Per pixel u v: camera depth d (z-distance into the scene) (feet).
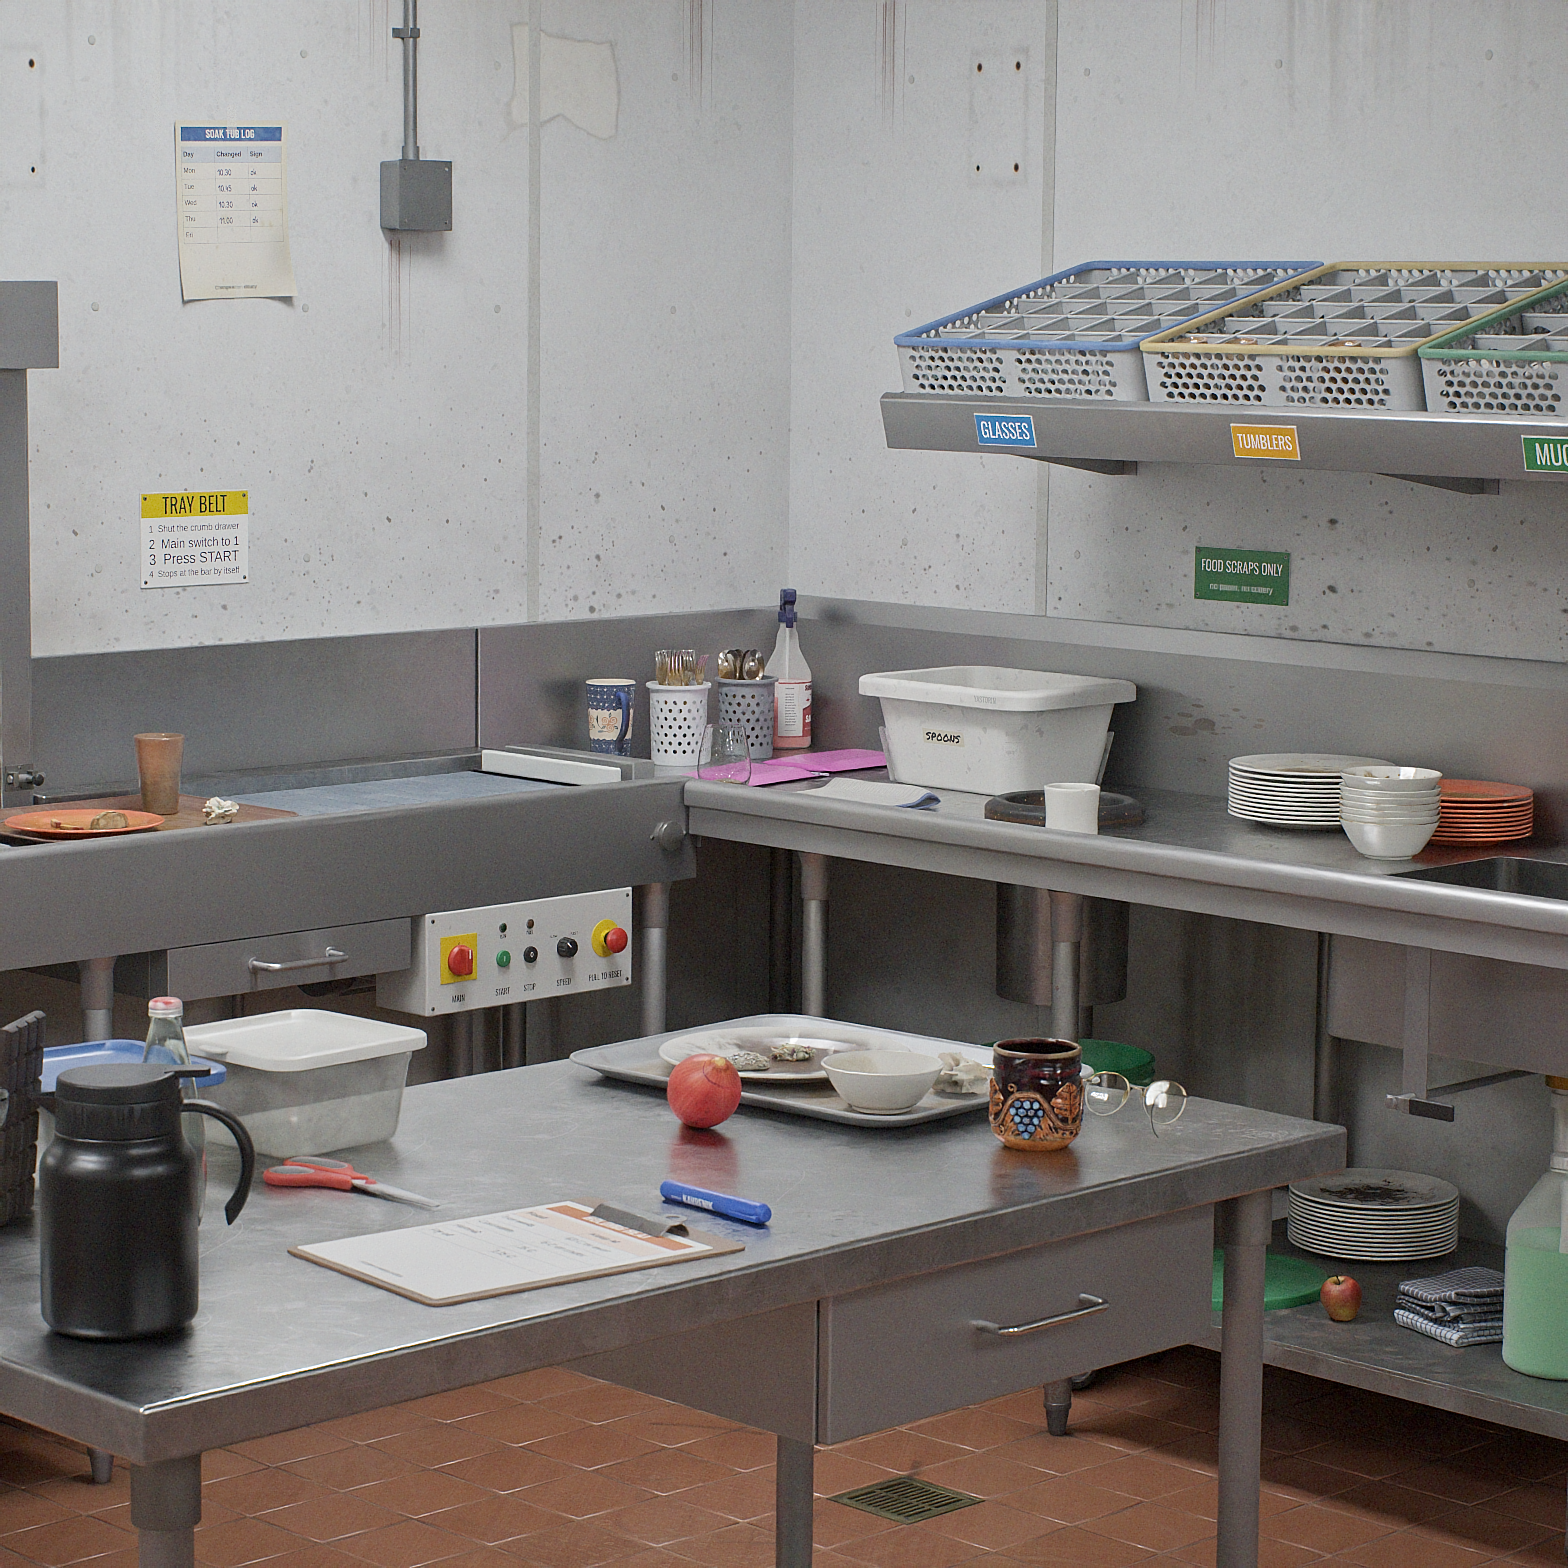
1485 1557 17.363
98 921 17.814
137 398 19.930
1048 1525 17.738
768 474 23.163
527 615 21.925
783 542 23.307
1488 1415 17.180
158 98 19.842
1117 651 21.460
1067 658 21.726
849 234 22.771
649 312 22.363
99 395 19.764
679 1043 13.275
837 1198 11.340
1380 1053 20.495
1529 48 19.329
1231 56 20.659
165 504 20.106
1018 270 21.855
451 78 21.172
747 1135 12.171
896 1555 17.296
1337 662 20.399
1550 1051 17.103
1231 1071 21.228
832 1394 11.040
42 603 19.645
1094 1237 11.793
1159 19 20.987
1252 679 20.801
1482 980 17.331
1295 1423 19.387
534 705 21.932
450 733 21.530
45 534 19.617
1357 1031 17.852
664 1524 17.689
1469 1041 17.409
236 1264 10.503
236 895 18.354
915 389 20.131
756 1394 11.231
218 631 20.432
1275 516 20.700
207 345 20.205
